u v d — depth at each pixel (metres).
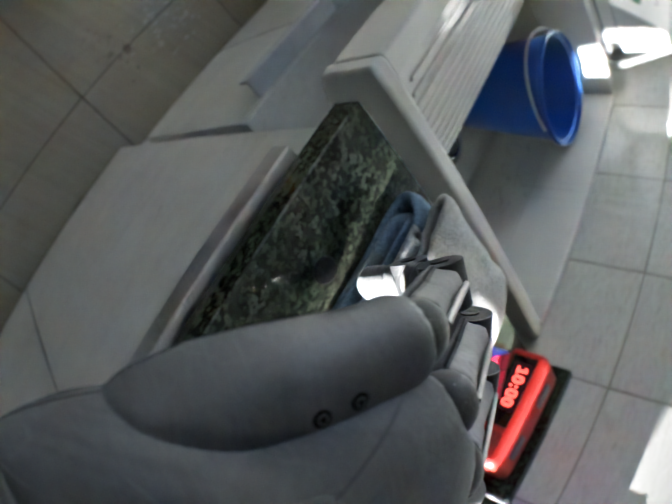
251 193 0.355
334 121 0.364
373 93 0.412
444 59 0.496
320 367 0.076
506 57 0.779
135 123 1.064
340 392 0.076
